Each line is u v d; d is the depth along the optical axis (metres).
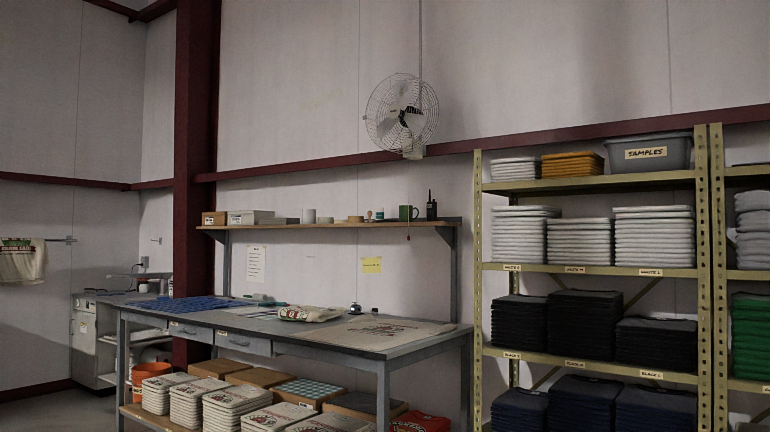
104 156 4.608
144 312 3.057
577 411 1.958
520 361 2.537
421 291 2.907
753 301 1.626
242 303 3.453
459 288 2.762
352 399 2.842
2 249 3.775
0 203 3.913
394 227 3.041
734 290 2.006
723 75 2.057
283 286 3.605
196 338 2.779
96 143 4.549
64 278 4.299
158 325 3.024
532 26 2.569
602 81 2.352
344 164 3.038
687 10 2.145
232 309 3.173
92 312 4.064
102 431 3.338
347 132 3.298
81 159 4.438
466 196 2.759
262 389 2.977
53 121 4.249
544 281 2.481
